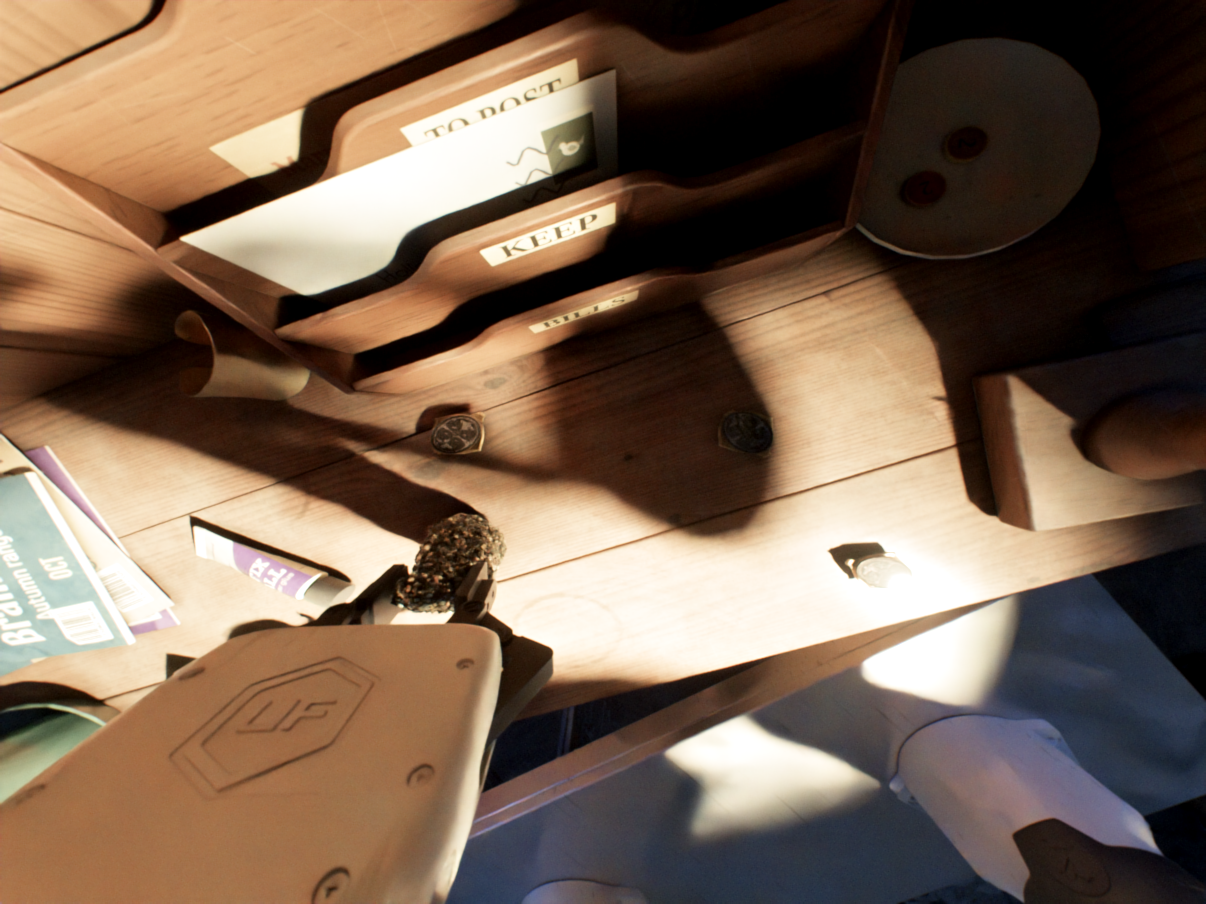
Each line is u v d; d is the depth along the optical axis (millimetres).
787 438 249
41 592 271
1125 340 230
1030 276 225
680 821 409
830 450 250
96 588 276
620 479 259
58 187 113
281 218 127
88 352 233
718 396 246
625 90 119
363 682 106
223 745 87
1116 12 182
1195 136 181
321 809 74
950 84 203
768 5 128
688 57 114
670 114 136
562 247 160
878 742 380
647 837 415
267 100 113
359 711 97
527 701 130
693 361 242
